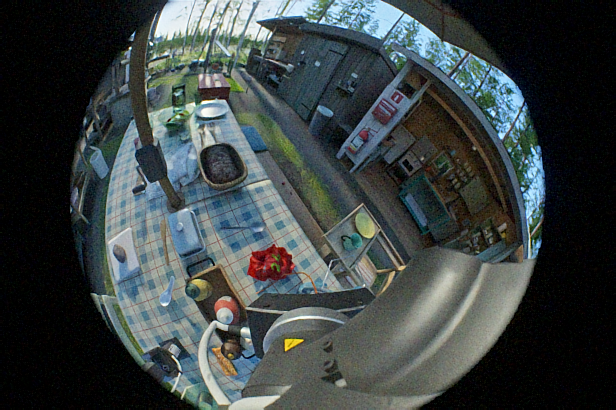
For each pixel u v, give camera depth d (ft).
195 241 1.060
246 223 1.616
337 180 7.100
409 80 4.300
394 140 7.636
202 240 1.220
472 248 4.386
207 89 4.494
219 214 1.511
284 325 0.210
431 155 8.864
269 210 1.847
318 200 5.744
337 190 6.647
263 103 8.846
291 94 9.730
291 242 1.731
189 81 7.116
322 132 9.306
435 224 8.613
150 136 0.551
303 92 8.834
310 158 7.146
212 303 0.936
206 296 0.781
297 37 8.795
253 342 0.231
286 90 10.300
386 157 10.592
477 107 1.594
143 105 0.345
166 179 0.941
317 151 7.847
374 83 6.485
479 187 5.388
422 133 8.846
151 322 0.387
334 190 6.548
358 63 5.488
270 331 0.206
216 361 0.532
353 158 7.414
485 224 3.945
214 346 0.653
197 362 0.402
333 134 9.562
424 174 7.397
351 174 8.071
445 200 7.687
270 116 8.038
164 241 0.985
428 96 6.782
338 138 9.951
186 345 0.486
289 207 3.173
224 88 5.073
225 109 2.624
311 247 1.819
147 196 1.035
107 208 0.519
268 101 9.394
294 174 5.975
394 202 8.862
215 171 1.632
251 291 1.211
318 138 8.865
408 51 2.490
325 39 5.618
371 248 5.543
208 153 1.687
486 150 3.883
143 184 0.755
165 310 0.602
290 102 10.132
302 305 0.301
